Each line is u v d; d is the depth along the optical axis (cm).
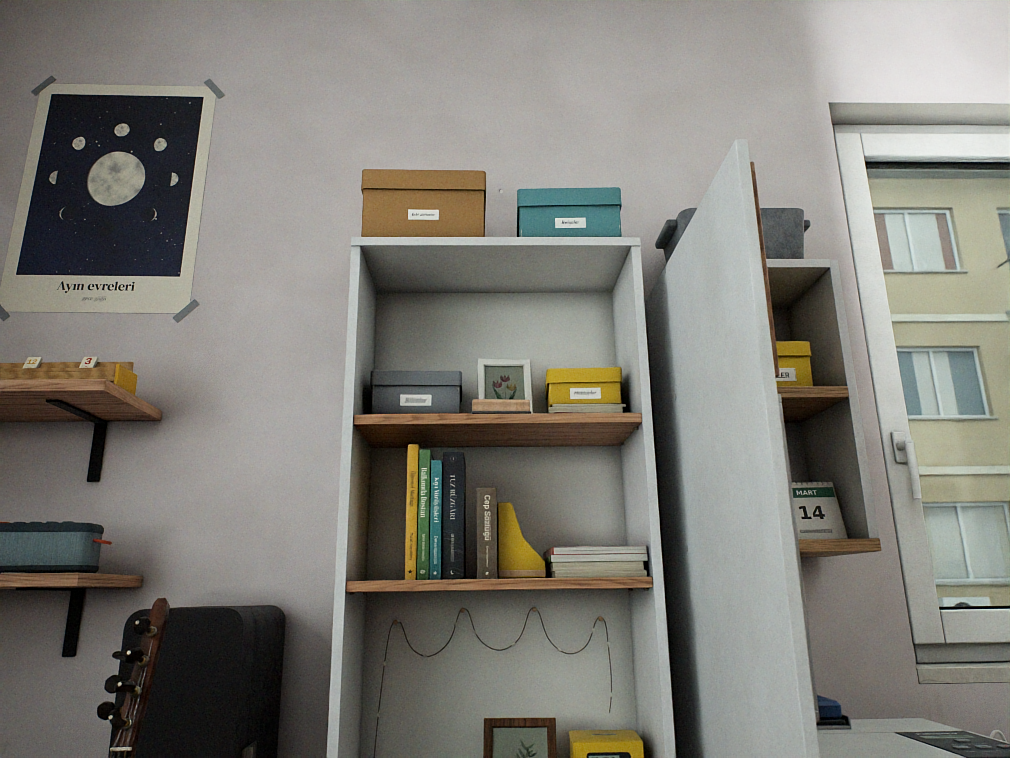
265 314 163.7
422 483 132.5
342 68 181.9
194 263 166.4
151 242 167.5
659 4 190.0
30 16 183.3
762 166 177.8
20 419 153.2
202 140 175.1
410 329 161.5
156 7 185.2
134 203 170.1
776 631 91.9
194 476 153.5
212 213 170.1
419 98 180.2
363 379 144.4
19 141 173.7
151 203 170.2
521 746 131.5
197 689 115.1
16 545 132.8
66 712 140.5
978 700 146.0
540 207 146.4
